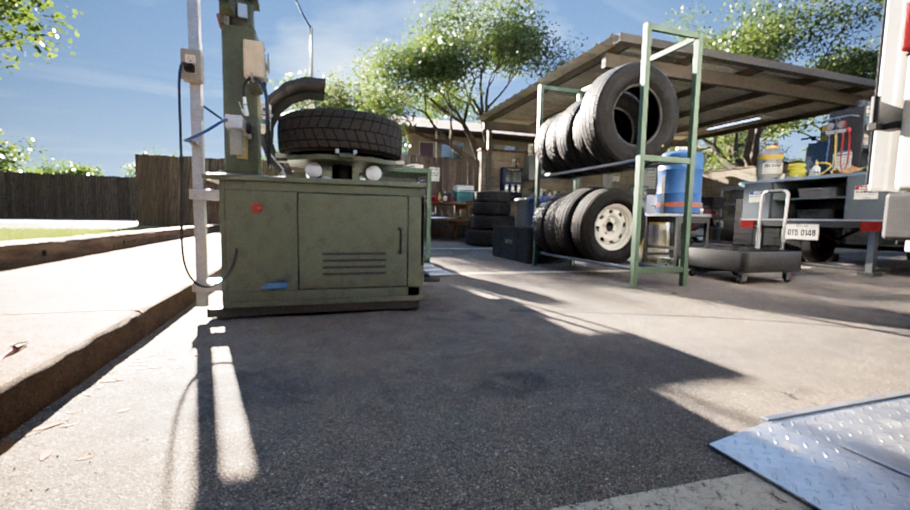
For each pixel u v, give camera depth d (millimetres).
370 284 1910
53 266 2571
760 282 3182
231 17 1839
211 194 1702
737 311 2117
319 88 3918
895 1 1490
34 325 1253
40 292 1753
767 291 2763
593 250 3223
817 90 6683
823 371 1273
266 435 842
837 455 751
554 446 822
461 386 1106
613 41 5336
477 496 670
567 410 979
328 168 2187
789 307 2245
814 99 6694
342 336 1543
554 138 3546
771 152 4483
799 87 6555
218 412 935
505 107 8597
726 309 2161
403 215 1930
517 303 2210
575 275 3377
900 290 2919
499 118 9549
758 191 4565
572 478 721
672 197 3713
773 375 1231
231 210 1711
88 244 3314
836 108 8093
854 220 3753
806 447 782
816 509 655
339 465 746
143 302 1601
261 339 1487
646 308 2147
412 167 2898
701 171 3689
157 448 788
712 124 9323
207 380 1113
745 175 10267
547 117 9279
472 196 8327
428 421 913
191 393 1031
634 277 2765
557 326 1749
